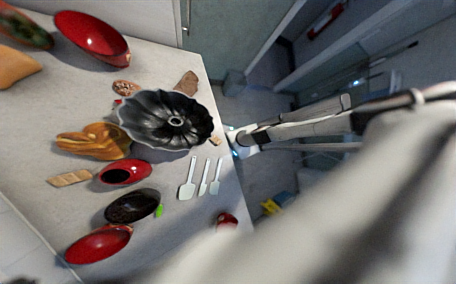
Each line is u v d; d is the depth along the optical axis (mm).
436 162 55
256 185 1804
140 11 251
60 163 249
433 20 896
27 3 212
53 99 238
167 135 344
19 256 208
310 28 1633
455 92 115
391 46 1136
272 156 1969
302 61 1866
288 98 2109
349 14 1292
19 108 219
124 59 255
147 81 319
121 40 256
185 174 390
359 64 1354
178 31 308
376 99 173
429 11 806
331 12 1318
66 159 253
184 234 402
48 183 242
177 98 310
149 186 338
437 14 844
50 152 241
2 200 214
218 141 432
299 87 1853
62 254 258
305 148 441
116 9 241
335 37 1449
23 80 219
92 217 279
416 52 1039
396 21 846
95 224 283
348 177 70
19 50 215
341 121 215
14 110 216
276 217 65
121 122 229
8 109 213
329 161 2039
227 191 487
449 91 118
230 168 488
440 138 66
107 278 77
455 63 919
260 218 1857
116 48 270
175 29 304
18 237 215
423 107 123
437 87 127
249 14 630
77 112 257
